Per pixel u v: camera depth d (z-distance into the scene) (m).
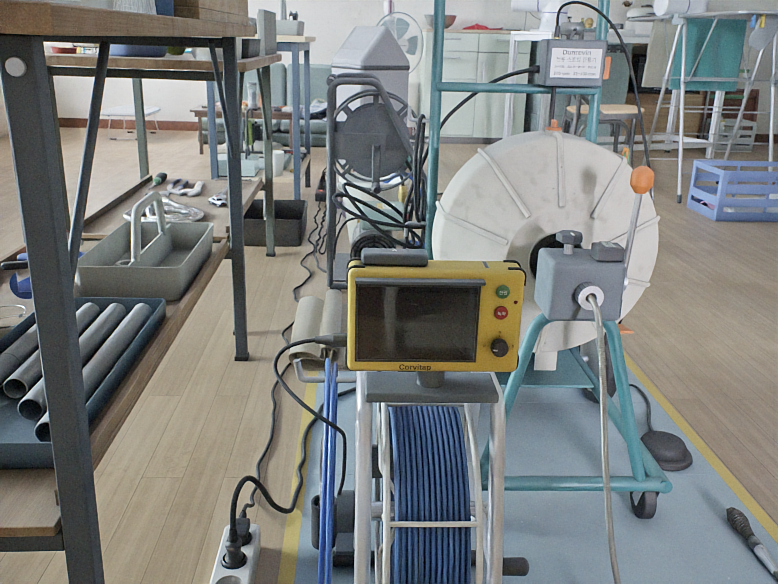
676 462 1.462
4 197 3.609
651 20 4.531
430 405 0.901
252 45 2.042
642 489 1.214
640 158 5.471
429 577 0.813
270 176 2.689
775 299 2.474
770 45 6.242
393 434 0.863
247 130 3.761
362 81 2.196
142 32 0.811
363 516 0.831
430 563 0.810
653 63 4.412
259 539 1.183
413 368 0.825
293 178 3.332
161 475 1.393
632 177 1.076
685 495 1.380
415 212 1.593
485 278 0.795
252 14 5.987
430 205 1.625
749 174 3.491
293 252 2.848
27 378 1.021
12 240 2.892
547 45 1.490
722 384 1.839
